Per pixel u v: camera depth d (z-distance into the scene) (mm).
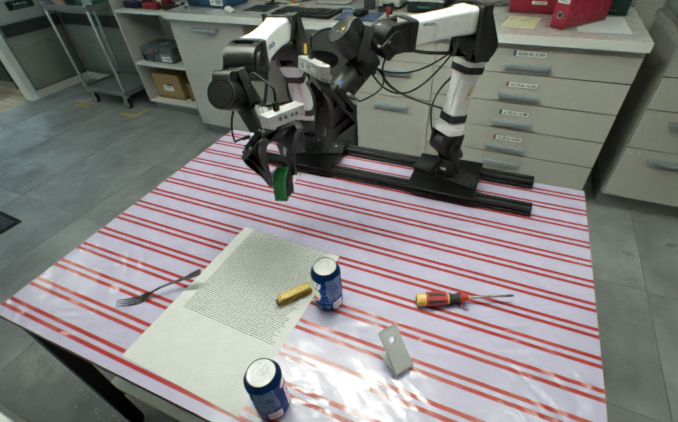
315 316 799
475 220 1009
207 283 884
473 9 795
